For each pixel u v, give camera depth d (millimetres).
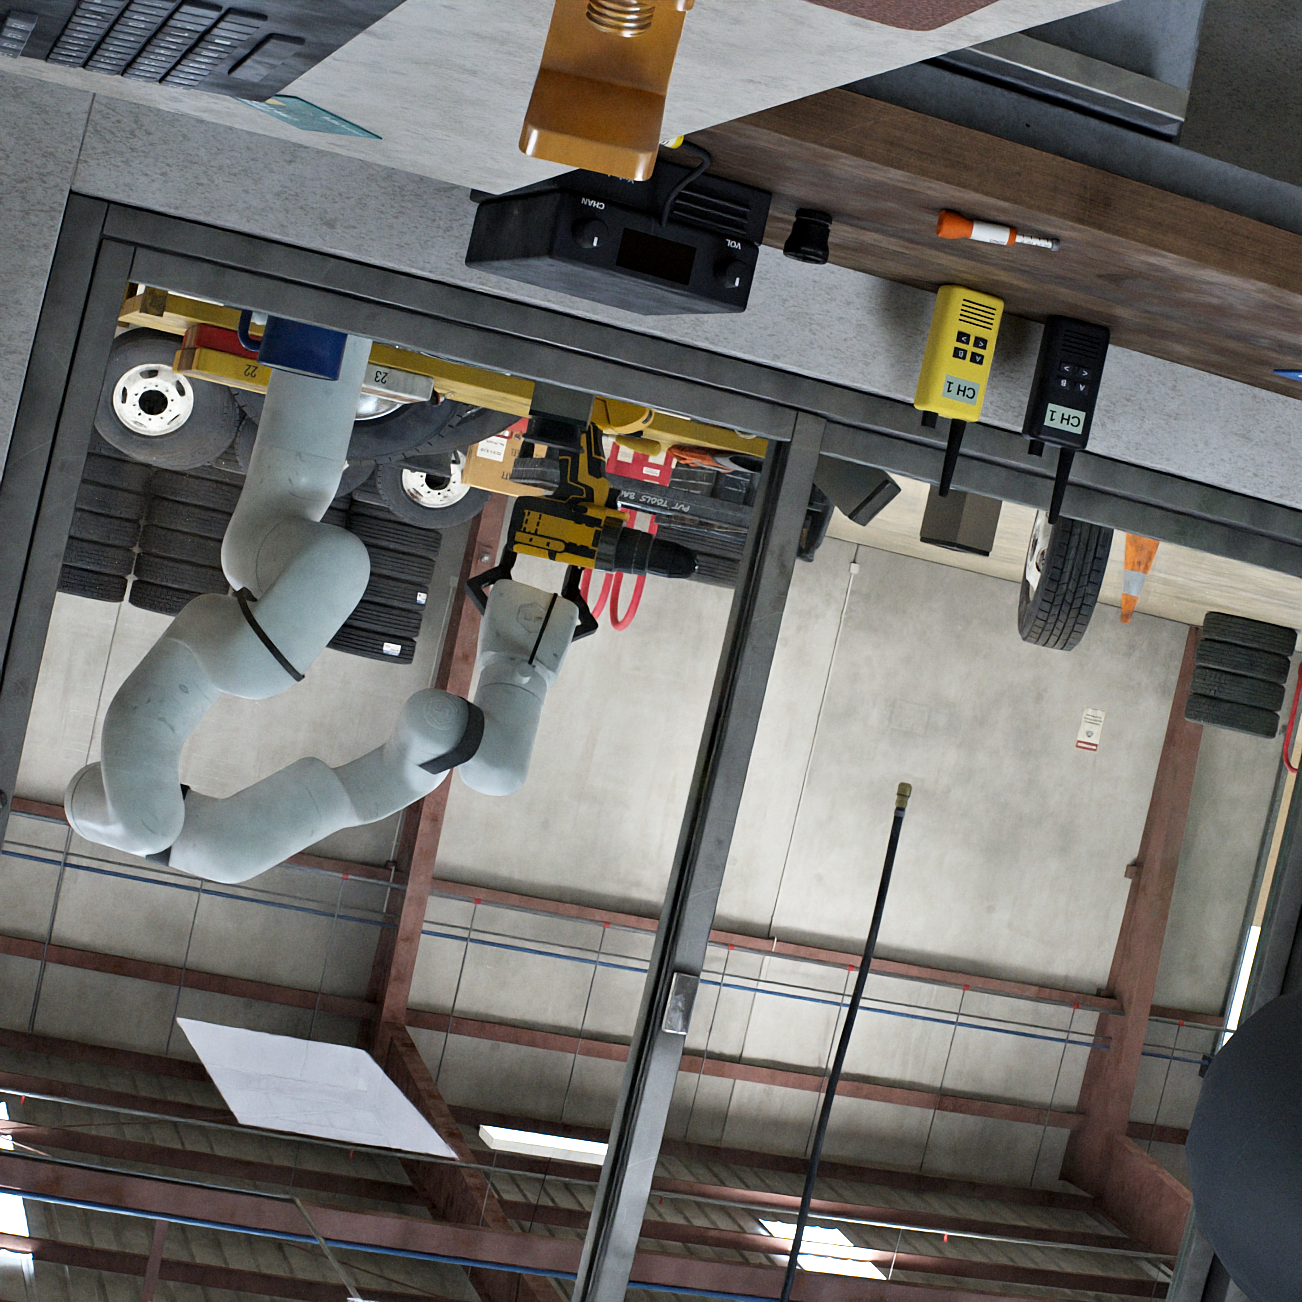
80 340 2137
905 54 916
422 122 1296
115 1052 27007
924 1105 30316
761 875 29645
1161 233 1841
